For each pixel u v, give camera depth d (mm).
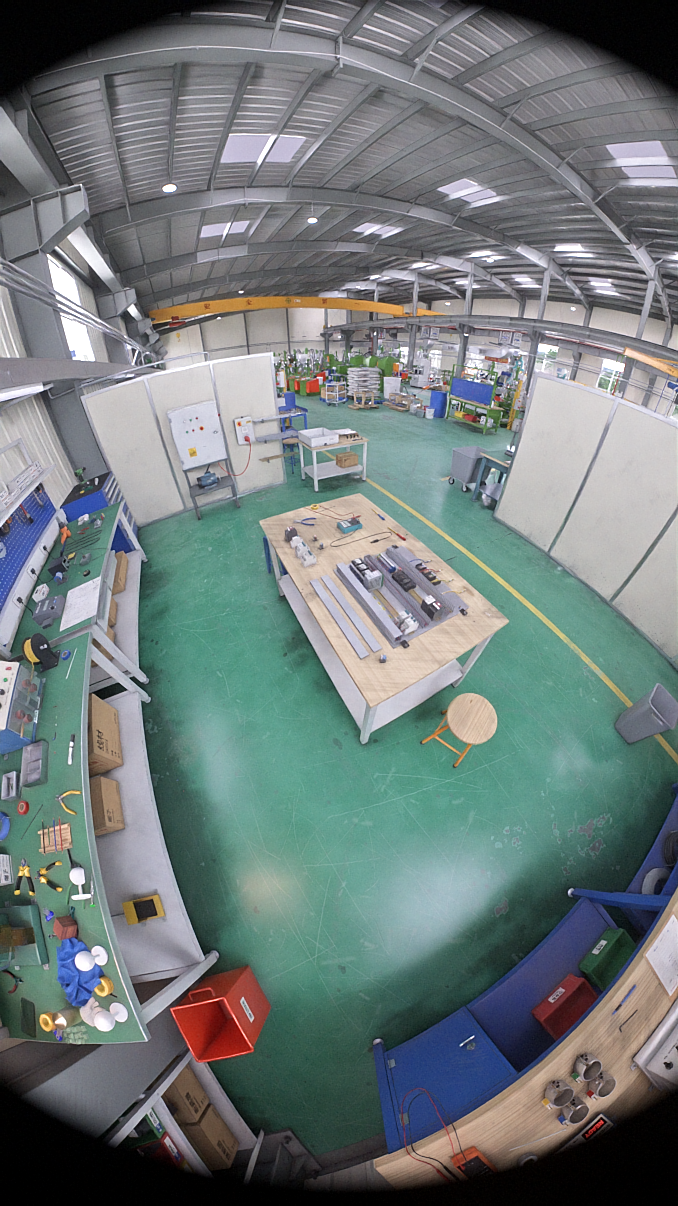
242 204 3317
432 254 8932
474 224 5153
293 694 1957
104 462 2803
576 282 7726
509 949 743
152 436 2953
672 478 1515
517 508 3269
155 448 3071
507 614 2453
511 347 12104
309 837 1299
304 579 1608
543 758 1532
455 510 3788
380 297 20714
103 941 379
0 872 376
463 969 709
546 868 1036
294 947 848
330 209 4925
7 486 1399
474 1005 486
